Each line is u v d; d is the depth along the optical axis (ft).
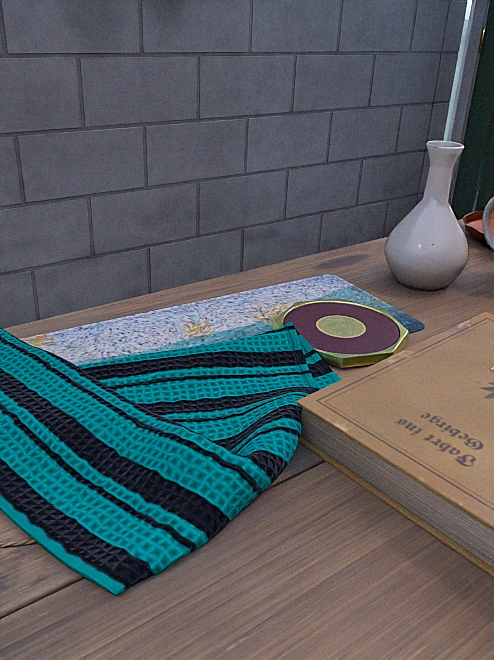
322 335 1.560
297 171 7.961
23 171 5.933
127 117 6.341
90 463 1.095
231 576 0.928
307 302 1.726
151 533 0.951
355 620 0.870
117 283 7.026
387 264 1.951
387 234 9.518
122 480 1.051
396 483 1.060
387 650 0.831
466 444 1.090
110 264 6.880
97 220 6.585
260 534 1.004
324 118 7.884
